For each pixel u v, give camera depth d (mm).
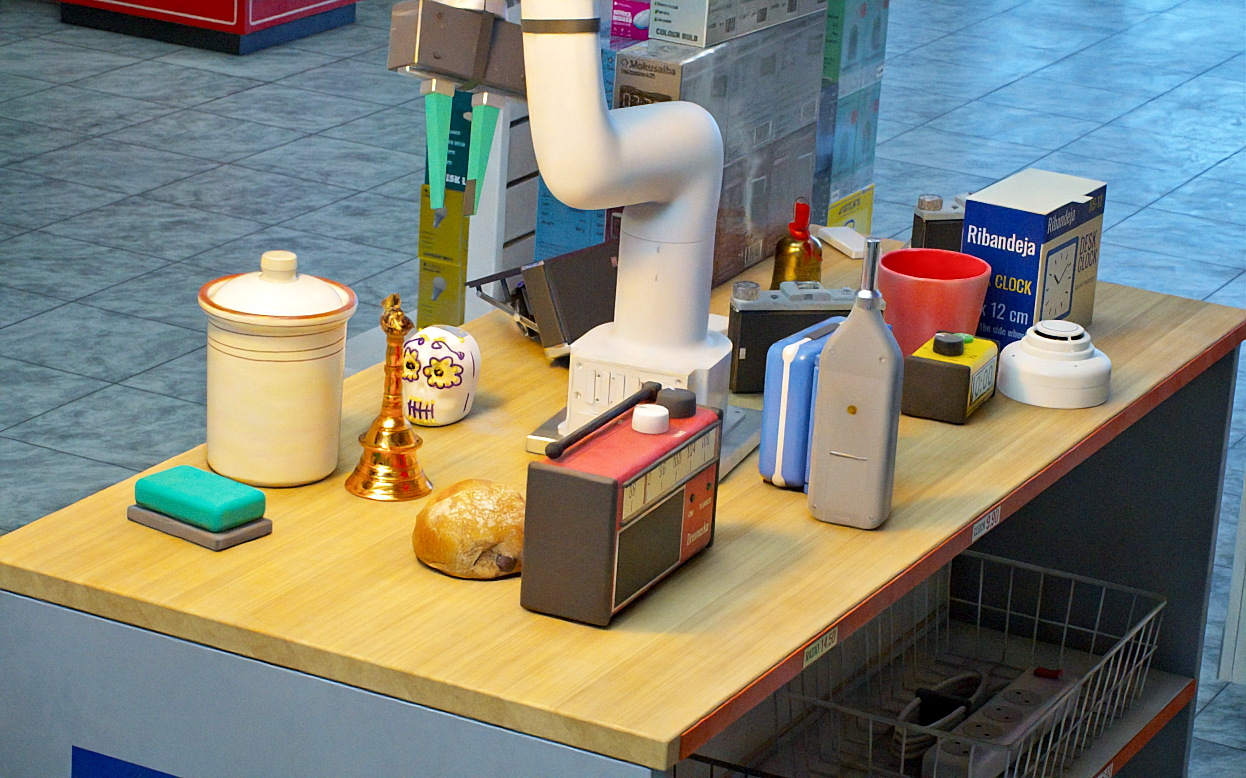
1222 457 3565
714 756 3262
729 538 2812
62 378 5972
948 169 7727
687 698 2498
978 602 3644
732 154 3456
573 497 2589
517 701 2477
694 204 2930
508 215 5635
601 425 2669
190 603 2609
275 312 2809
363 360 5845
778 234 3610
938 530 2860
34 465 5553
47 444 5650
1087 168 7814
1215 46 9139
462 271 5945
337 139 7640
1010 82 8586
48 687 2678
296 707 2571
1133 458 3609
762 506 2888
